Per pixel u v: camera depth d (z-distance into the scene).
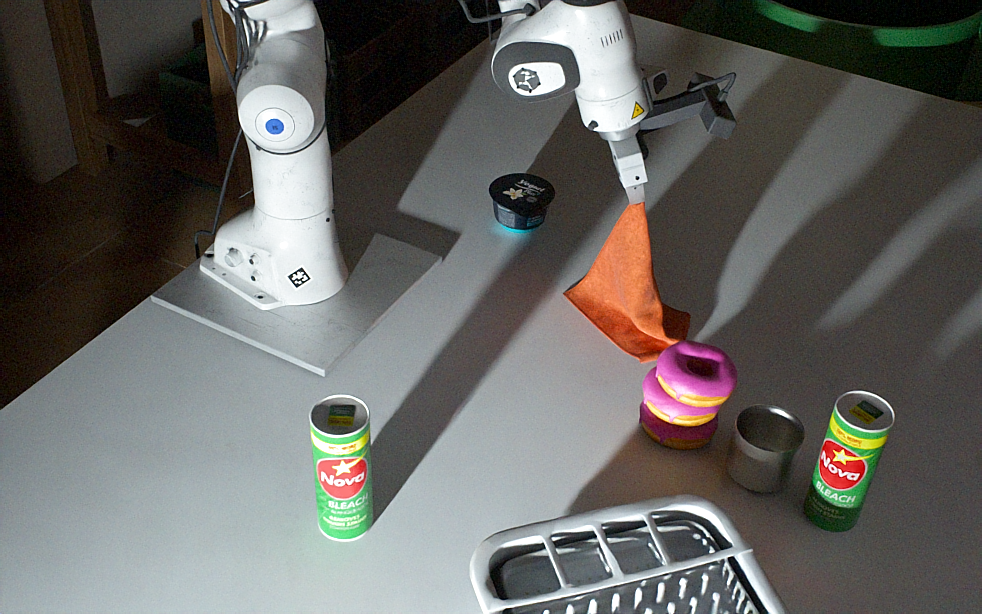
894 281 1.826
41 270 2.993
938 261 1.871
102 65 3.332
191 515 1.415
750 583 1.290
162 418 1.539
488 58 2.349
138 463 1.477
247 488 1.451
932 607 1.349
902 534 1.432
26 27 3.046
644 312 1.681
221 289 1.731
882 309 1.771
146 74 3.507
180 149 3.105
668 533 1.354
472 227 1.897
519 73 1.446
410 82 3.749
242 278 1.737
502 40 1.459
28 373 2.698
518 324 1.713
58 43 3.085
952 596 1.362
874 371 1.662
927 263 1.866
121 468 1.469
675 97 1.552
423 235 1.875
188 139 3.215
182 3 3.540
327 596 1.331
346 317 1.692
